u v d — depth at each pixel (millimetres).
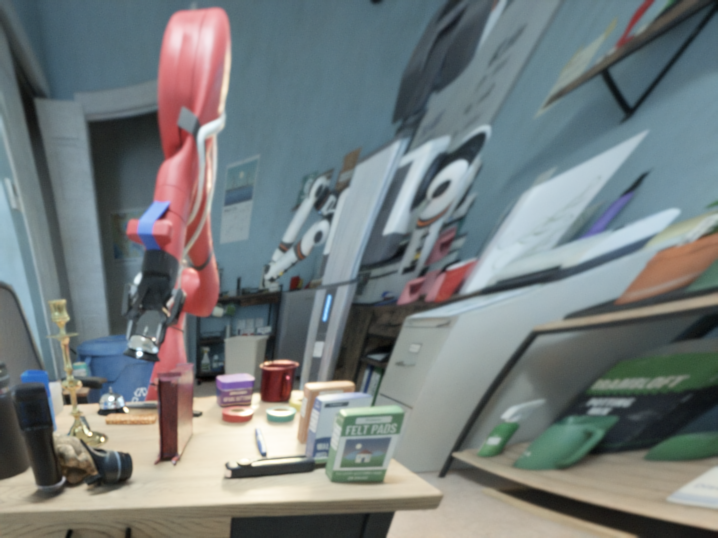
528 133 2779
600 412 1892
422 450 2184
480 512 1858
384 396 2343
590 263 1860
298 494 547
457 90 3383
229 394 930
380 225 2122
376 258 2160
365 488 548
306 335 4262
